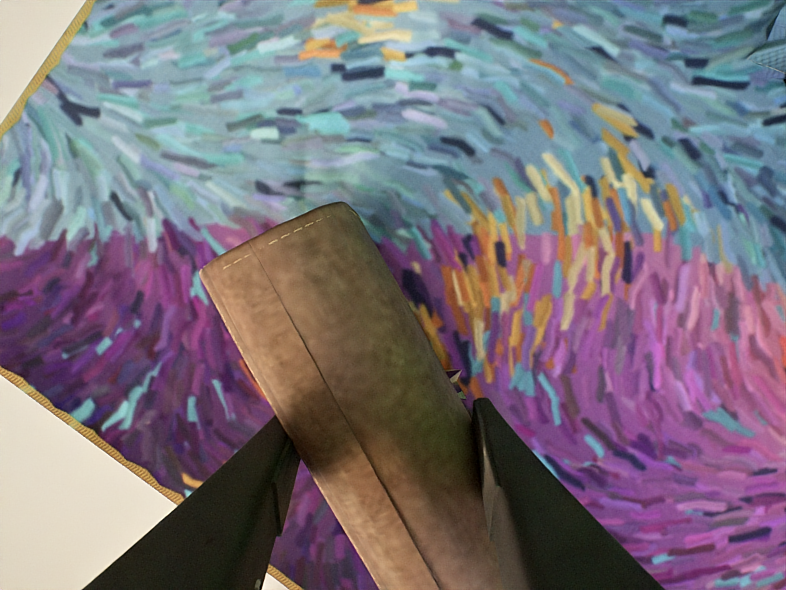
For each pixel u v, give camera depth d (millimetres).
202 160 223
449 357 230
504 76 218
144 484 238
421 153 222
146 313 230
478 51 217
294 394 125
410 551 128
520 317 228
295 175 223
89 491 239
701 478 234
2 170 224
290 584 241
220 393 233
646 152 221
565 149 221
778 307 226
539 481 116
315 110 220
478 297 227
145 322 230
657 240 224
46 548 242
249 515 105
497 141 221
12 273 229
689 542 237
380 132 221
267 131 221
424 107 220
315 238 125
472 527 132
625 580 90
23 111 222
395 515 127
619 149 221
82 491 239
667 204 223
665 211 223
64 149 223
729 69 216
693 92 218
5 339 231
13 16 219
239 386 232
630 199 223
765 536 236
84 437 236
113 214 226
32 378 233
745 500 235
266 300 123
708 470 234
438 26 217
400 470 127
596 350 229
